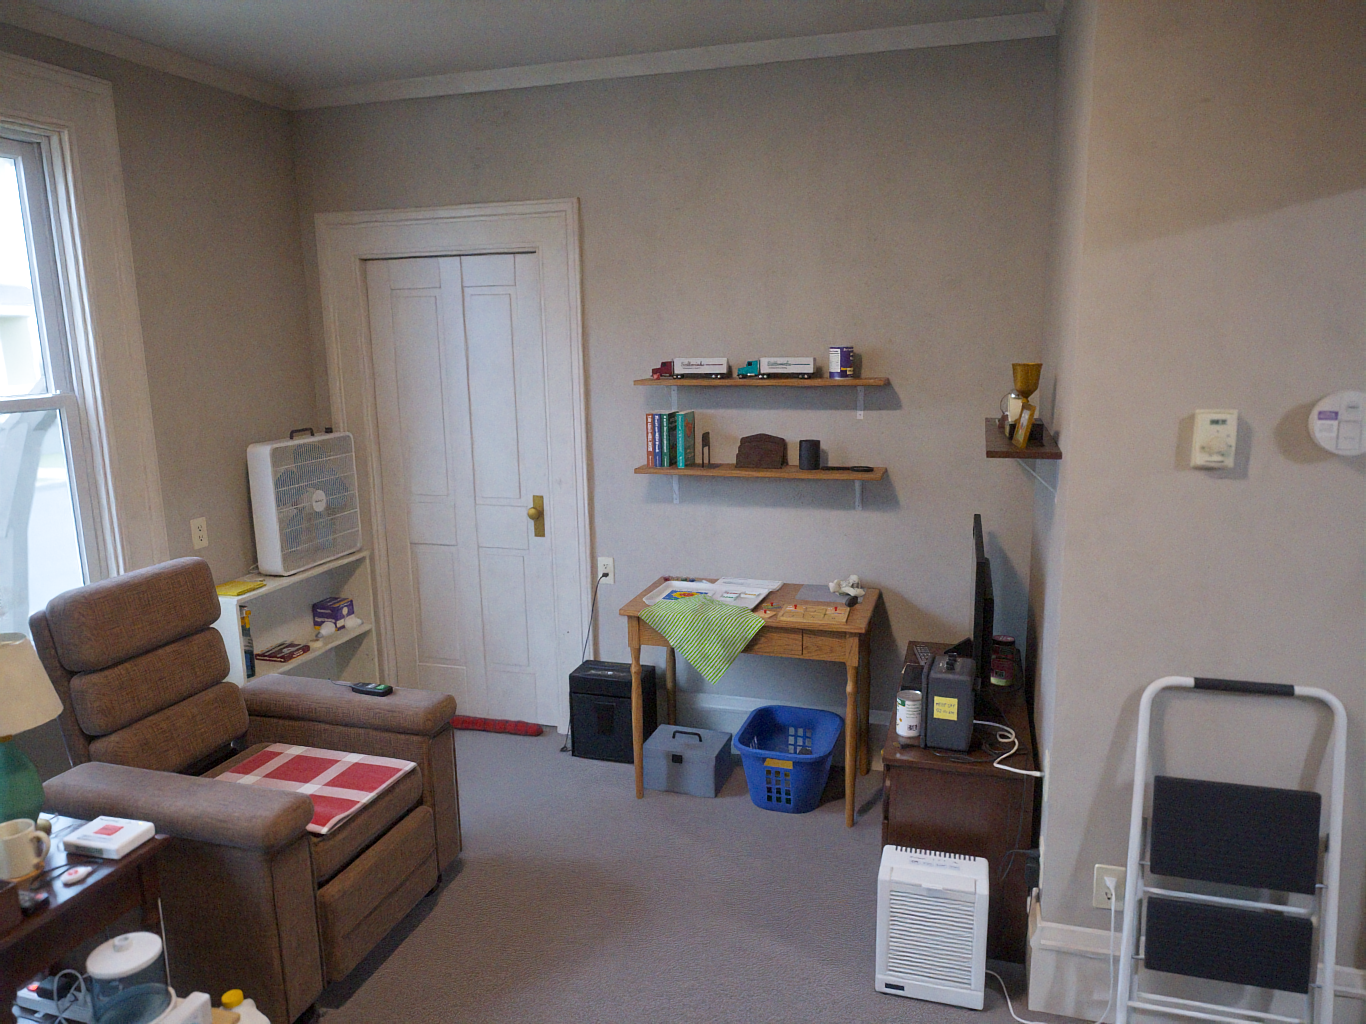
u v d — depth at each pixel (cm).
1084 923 236.3
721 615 329.3
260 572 385.5
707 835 329.2
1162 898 222.2
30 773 215.1
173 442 347.4
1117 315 208.5
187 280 350.5
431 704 284.0
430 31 316.9
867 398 351.5
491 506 409.3
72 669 250.8
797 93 338.5
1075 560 220.8
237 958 227.0
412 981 257.3
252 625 385.0
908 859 250.1
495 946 271.5
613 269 370.4
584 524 391.5
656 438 361.8
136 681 260.6
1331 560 205.4
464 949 270.4
